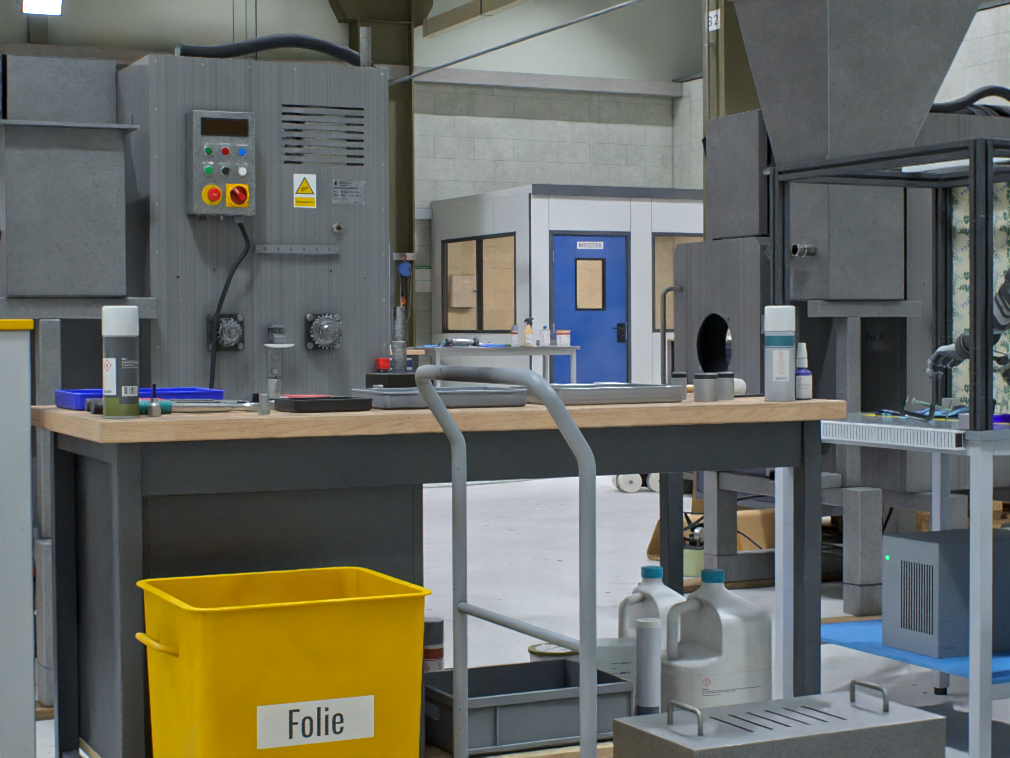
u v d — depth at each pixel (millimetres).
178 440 3182
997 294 4188
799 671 3827
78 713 3722
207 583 3179
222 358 5260
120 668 3184
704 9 13227
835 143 6332
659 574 4158
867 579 6343
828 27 6206
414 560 3472
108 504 3447
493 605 6845
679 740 3055
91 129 4976
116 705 3215
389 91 20062
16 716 3541
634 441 3632
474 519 9928
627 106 21541
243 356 5287
